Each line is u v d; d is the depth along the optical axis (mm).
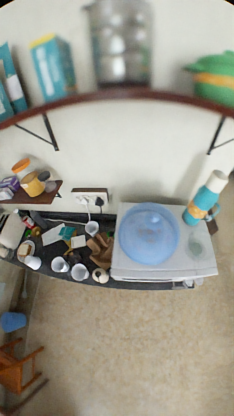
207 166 426
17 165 398
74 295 1254
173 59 161
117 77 138
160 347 859
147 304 1174
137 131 362
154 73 203
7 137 359
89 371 707
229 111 117
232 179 2456
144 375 668
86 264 682
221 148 344
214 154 373
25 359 533
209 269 385
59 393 476
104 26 65
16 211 663
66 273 649
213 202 359
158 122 325
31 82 207
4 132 336
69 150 438
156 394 496
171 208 567
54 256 709
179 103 133
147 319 1071
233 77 84
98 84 161
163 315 1079
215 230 922
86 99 142
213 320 935
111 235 791
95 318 1098
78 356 814
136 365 753
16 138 370
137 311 1134
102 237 741
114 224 839
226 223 1715
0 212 987
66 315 1103
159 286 589
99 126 356
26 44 106
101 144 414
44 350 807
